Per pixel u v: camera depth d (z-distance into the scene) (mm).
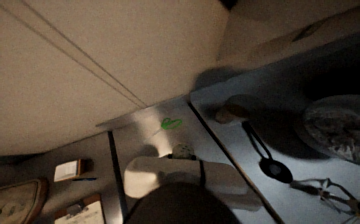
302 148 356
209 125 454
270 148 373
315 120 339
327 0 102
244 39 196
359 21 351
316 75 463
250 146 388
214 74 378
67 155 526
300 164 338
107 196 405
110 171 447
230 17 197
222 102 493
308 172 326
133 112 447
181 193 81
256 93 480
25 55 163
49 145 510
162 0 153
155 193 88
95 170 462
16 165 560
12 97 220
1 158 478
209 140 426
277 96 454
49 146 521
